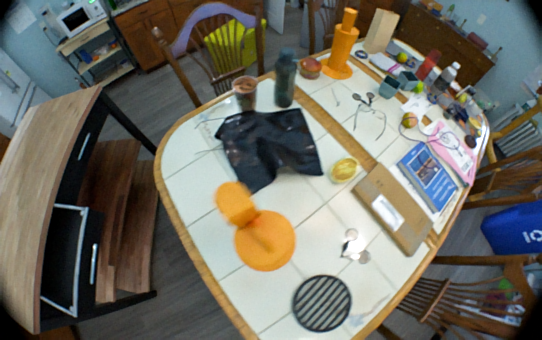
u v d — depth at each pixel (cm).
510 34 90.8
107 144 106.6
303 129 70.0
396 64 89.4
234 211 24.9
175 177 62.7
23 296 26.2
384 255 50.9
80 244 40.3
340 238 54.0
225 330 95.8
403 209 54.3
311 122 72.9
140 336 87.9
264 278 49.1
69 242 46.0
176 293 105.3
